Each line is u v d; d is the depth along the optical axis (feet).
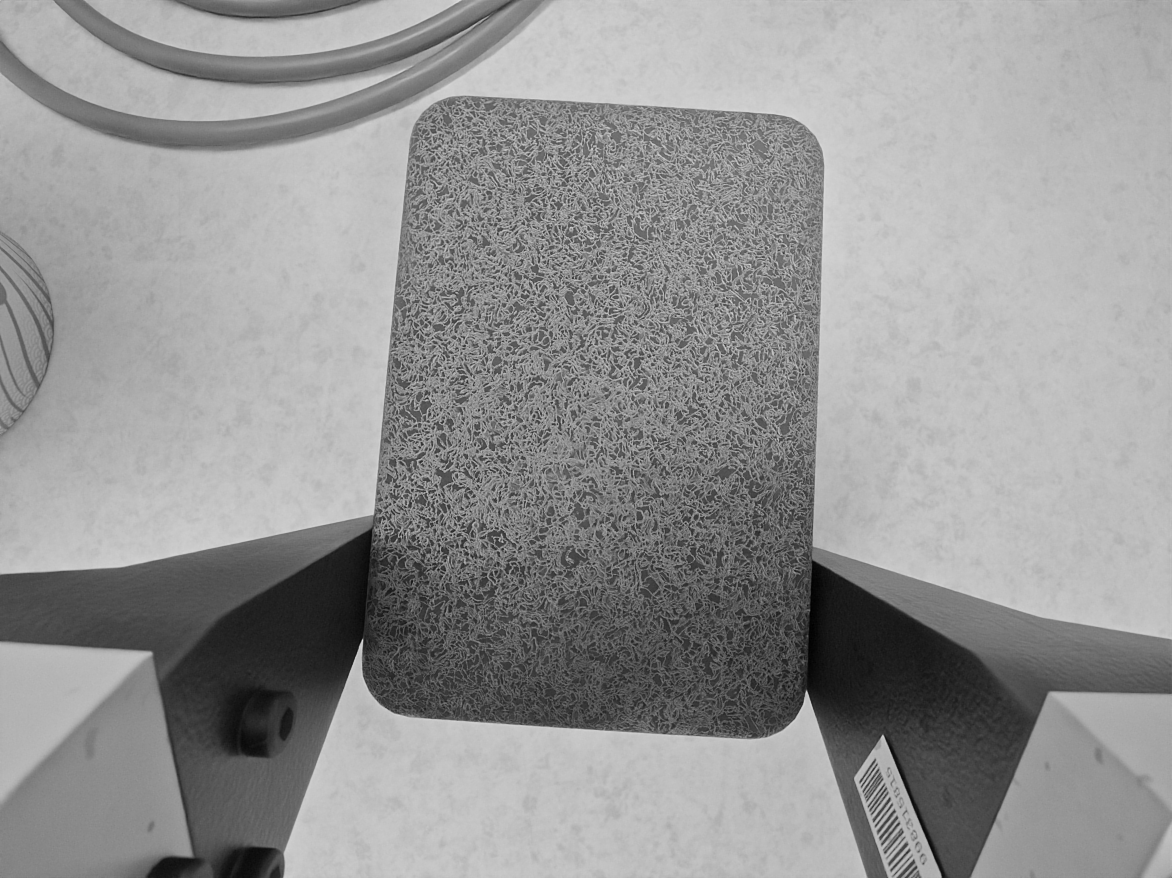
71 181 0.411
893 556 0.392
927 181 0.412
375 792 0.380
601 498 0.289
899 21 0.421
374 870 0.376
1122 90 0.418
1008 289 0.406
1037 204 0.411
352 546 0.268
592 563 0.287
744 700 0.282
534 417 0.292
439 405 0.293
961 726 0.181
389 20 0.421
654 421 0.292
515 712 0.281
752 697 0.282
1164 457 0.397
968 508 0.394
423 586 0.286
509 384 0.294
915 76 0.418
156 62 0.407
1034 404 0.400
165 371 0.401
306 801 0.379
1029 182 0.412
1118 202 0.411
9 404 0.384
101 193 0.411
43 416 0.398
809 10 0.422
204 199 0.410
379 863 0.376
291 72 0.404
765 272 0.298
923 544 0.393
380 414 0.399
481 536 0.288
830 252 0.408
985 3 0.423
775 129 0.304
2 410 0.381
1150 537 0.393
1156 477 0.396
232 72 0.404
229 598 0.178
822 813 0.379
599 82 0.417
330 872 0.376
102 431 0.398
